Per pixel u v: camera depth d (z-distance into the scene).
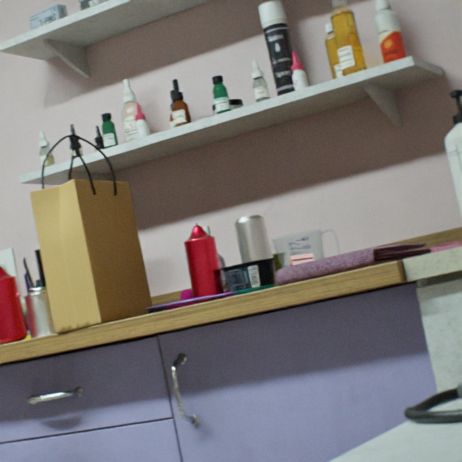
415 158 2.395
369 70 2.243
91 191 2.085
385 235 2.425
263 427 1.923
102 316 2.013
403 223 2.405
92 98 2.828
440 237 2.342
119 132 2.784
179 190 2.692
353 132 2.469
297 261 2.151
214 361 1.975
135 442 2.054
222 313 1.880
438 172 2.368
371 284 1.747
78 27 2.667
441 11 2.373
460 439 0.549
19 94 2.947
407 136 2.406
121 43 2.788
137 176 2.753
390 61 2.347
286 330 1.906
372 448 0.587
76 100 2.853
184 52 2.695
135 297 2.132
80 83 2.848
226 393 1.961
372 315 1.828
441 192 2.364
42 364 2.167
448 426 0.611
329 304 1.867
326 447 1.862
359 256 1.860
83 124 2.840
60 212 2.070
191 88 2.682
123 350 2.073
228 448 1.956
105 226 2.096
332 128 2.495
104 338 1.999
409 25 2.409
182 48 2.698
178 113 2.510
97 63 2.823
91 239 2.040
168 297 2.676
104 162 2.623
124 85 2.704
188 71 2.688
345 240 2.472
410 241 2.375
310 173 2.520
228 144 2.628
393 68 2.218
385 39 2.354
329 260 1.900
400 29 2.419
